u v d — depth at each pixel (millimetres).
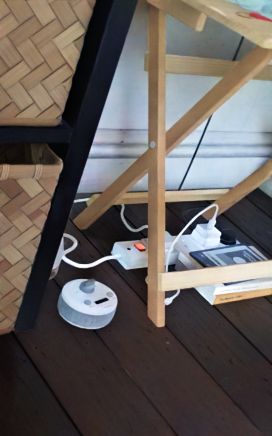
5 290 1079
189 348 1301
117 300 1367
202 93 1736
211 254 1517
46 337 1218
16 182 972
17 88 928
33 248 1056
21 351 1171
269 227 1827
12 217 1002
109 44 951
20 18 872
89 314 1239
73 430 1054
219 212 1733
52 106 973
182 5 1192
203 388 1215
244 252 1564
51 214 1078
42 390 1107
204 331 1359
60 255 1332
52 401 1093
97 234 1560
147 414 1126
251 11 1151
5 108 937
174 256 1522
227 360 1301
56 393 1110
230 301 1472
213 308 1436
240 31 1073
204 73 1379
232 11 1133
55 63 935
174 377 1219
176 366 1246
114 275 1439
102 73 973
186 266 1497
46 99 962
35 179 982
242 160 1925
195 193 1656
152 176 1311
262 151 1946
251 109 1858
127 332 1291
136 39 1543
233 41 1688
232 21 1085
